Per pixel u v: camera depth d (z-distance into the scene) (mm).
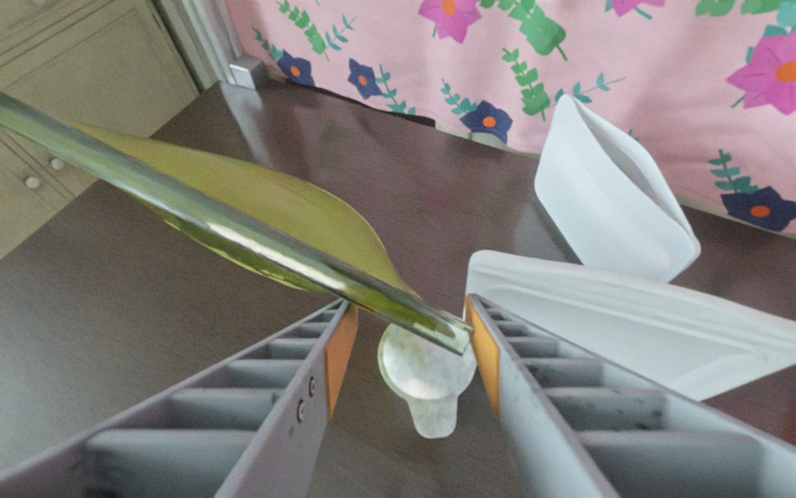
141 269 466
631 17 366
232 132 591
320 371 105
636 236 338
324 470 342
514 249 453
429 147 551
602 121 371
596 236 376
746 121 391
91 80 1226
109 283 458
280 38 596
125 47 1277
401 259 454
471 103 524
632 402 79
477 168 524
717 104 391
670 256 319
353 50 546
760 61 350
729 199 450
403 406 329
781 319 211
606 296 230
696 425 74
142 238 491
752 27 336
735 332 218
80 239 496
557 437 66
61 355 413
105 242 491
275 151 564
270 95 636
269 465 67
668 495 65
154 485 68
